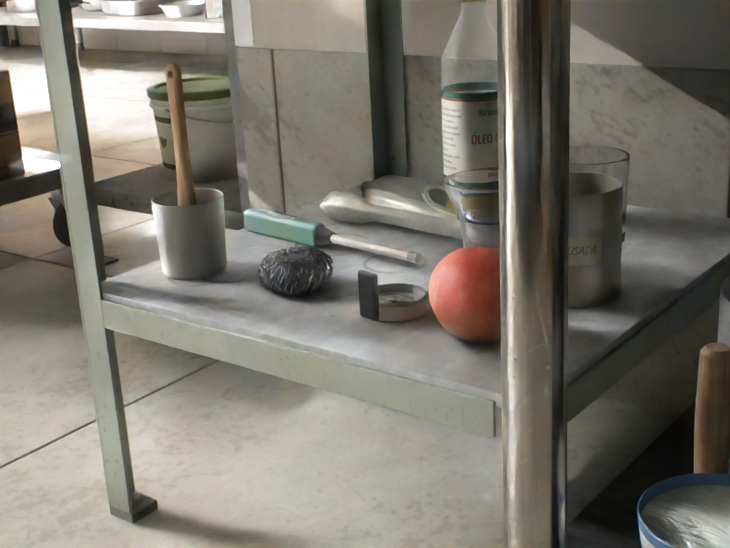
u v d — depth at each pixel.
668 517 0.736
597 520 0.804
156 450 1.307
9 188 1.939
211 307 1.016
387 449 1.279
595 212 0.936
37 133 3.279
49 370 1.556
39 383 1.514
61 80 1.007
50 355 1.609
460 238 1.158
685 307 0.999
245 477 1.234
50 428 1.379
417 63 1.399
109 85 4.127
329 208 1.254
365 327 0.948
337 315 0.979
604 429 1.299
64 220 2.074
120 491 1.148
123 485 1.141
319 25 1.488
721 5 1.153
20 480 1.256
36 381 1.521
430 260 1.113
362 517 1.141
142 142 3.066
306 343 0.920
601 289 0.961
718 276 1.058
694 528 0.722
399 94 1.423
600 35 1.245
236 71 1.649
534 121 0.605
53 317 1.761
